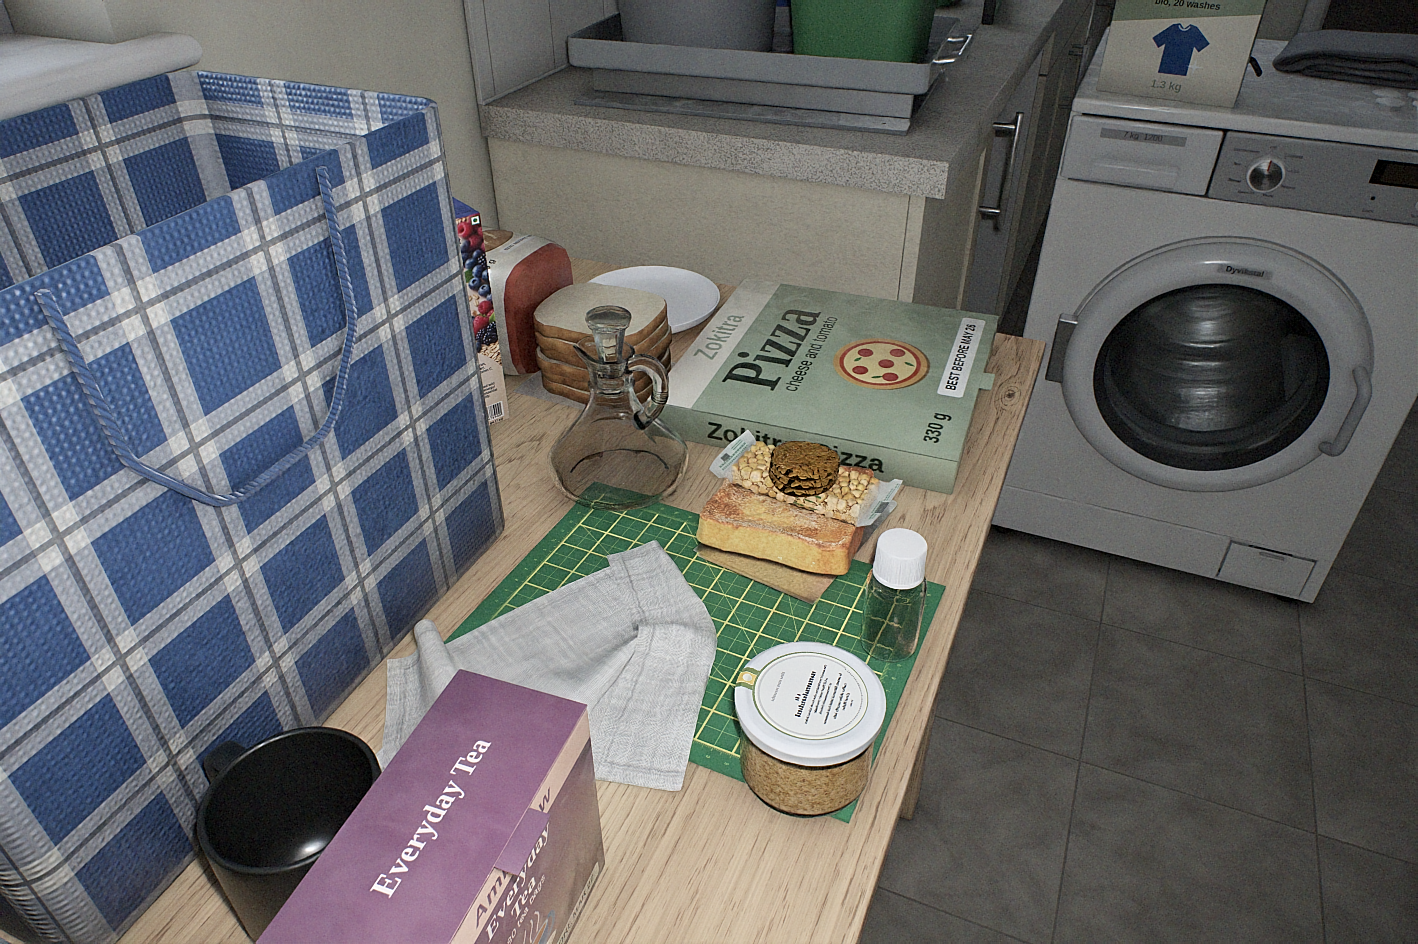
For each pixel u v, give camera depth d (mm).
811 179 1110
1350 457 1591
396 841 404
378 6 1042
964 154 1122
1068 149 1502
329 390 552
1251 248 1456
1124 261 1564
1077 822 1425
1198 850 1386
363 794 526
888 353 935
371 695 640
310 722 604
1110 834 1409
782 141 1101
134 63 770
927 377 898
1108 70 1468
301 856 534
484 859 397
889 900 1329
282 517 541
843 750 519
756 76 1149
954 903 1325
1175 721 1575
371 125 620
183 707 506
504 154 1270
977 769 1502
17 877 447
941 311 1007
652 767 589
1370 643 1711
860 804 570
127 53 766
